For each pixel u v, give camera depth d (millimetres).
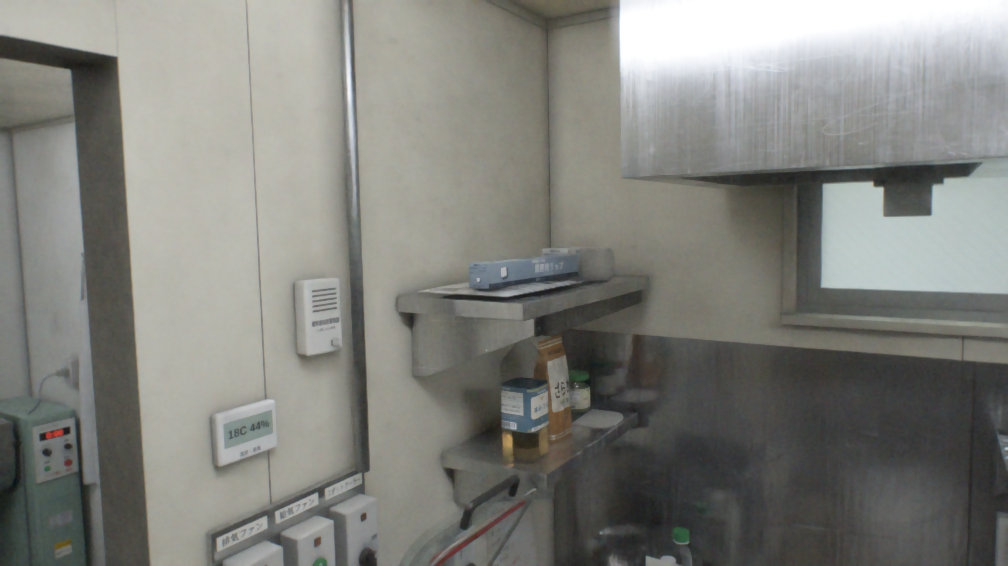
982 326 1264
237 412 961
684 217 1575
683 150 965
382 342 1237
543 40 1714
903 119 818
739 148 924
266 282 1018
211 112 933
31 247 3363
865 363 1393
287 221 1048
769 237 1476
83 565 3184
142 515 878
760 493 1528
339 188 1138
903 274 1395
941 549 1345
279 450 1046
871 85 833
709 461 1586
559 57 1716
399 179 1265
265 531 1013
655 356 1638
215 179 941
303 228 1075
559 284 1313
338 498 1138
